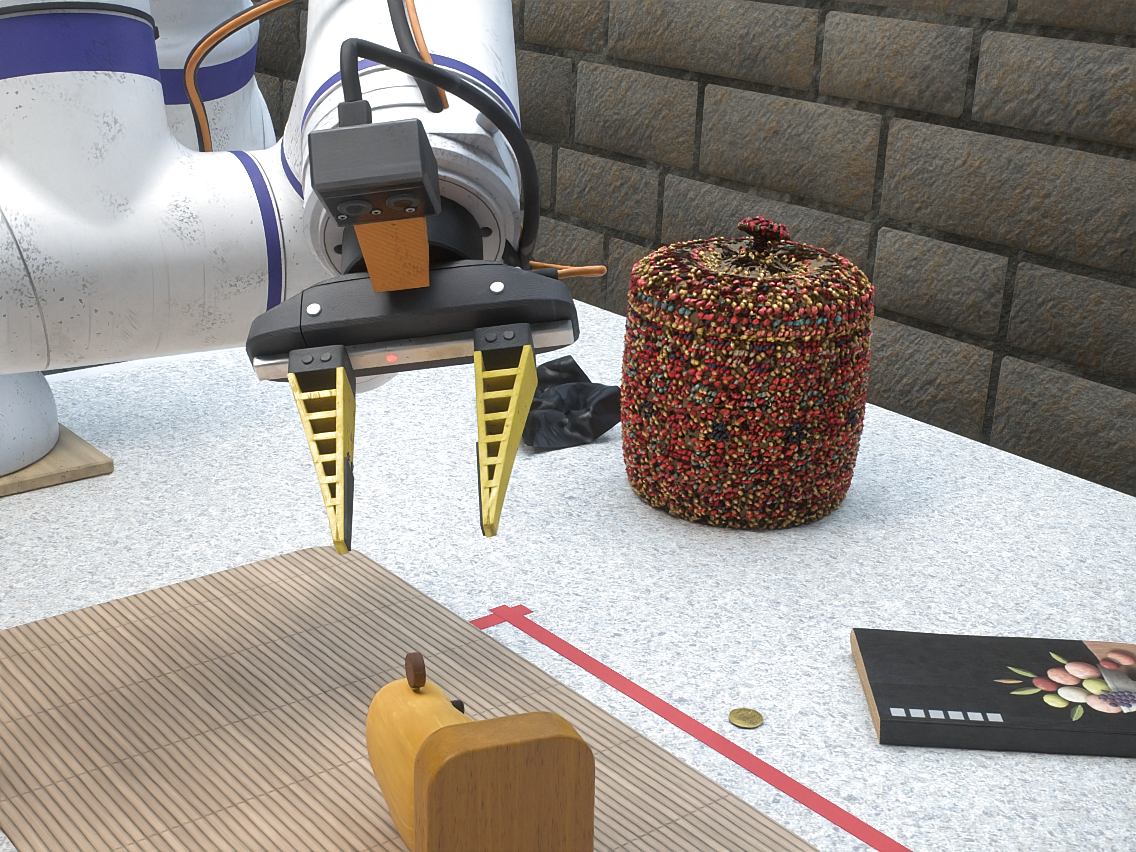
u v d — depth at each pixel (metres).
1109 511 1.152
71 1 0.698
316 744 0.795
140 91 0.722
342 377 0.597
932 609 0.982
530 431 1.216
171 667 0.864
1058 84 1.899
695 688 0.873
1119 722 0.827
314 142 0.552
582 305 1.635
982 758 0.816
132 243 0.706
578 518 1.095
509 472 0.579
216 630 0.907
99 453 1.142
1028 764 0.812
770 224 1.089
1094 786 0.795
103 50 0.707
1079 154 1.899
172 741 0.792
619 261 2.594
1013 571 1.042
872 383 2.218
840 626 0.954
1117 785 0.797
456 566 1.011
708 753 0.808
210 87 1.060
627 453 1.140
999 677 0.867
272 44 3.327
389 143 0.550
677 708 0.851
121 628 0.904
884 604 0.986
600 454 1.218
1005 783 0.794
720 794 0.768
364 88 0.647
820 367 1.047
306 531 1.053
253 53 1.093
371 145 0.550
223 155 0.758
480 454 0.572
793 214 2.273
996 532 1.105
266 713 0.822
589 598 0.975
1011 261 2.005
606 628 0.937
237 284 0.736
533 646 0.911
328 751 0.789
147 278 0.712
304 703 0.833
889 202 2.135
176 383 1.335
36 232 0.686
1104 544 1.093
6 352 0.698
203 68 1.046
